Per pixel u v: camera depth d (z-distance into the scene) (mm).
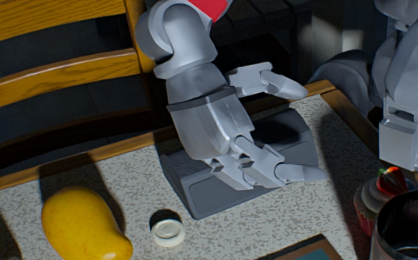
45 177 727
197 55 568
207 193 664
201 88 560
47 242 648
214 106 554
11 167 1782
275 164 569
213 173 626
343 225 656
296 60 1696
